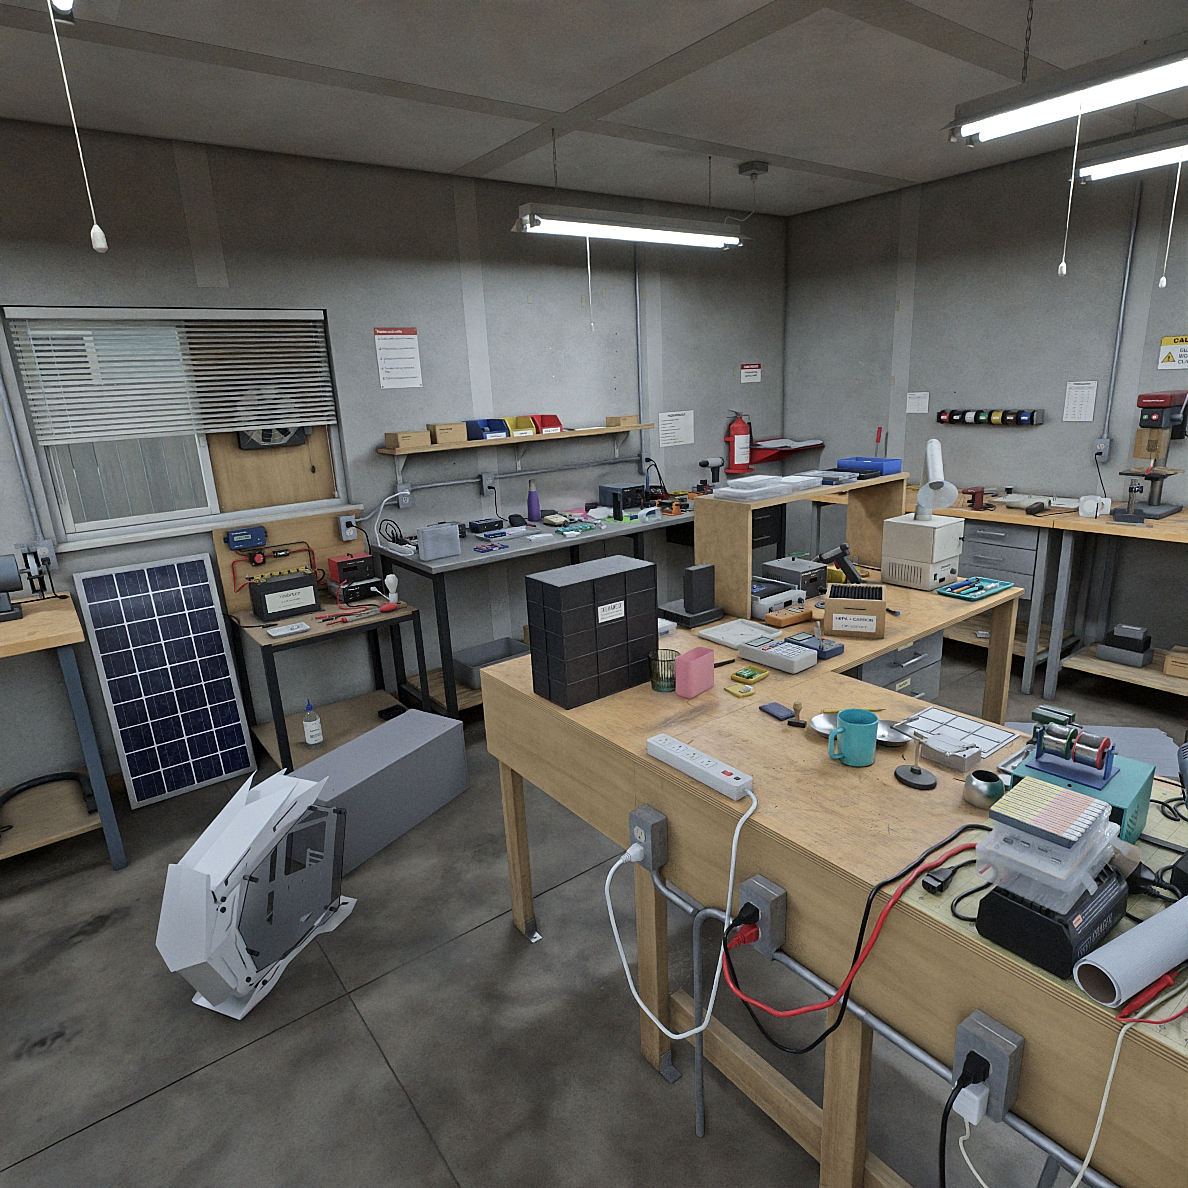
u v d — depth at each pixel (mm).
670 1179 1598
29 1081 1908
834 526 5282
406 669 4019
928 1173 1584
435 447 3620
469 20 2122
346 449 3606
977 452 4392
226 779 3353
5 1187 1651
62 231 2818
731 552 2437
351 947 2311
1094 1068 949
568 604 1788
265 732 3491
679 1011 1787
